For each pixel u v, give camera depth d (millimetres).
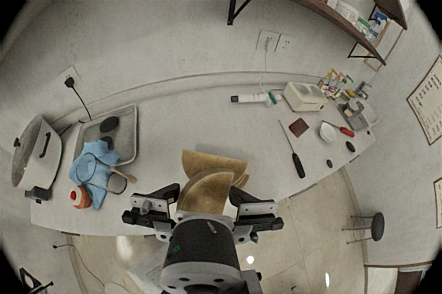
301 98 445
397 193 515
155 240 888
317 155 426
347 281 594
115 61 309
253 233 131
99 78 326
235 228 118
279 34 371
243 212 131
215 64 461
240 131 441
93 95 366
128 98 444
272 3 263
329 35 367
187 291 55
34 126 167
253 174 375
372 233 564
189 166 264
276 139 440
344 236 934
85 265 548
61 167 296
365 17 205
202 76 478
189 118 449
